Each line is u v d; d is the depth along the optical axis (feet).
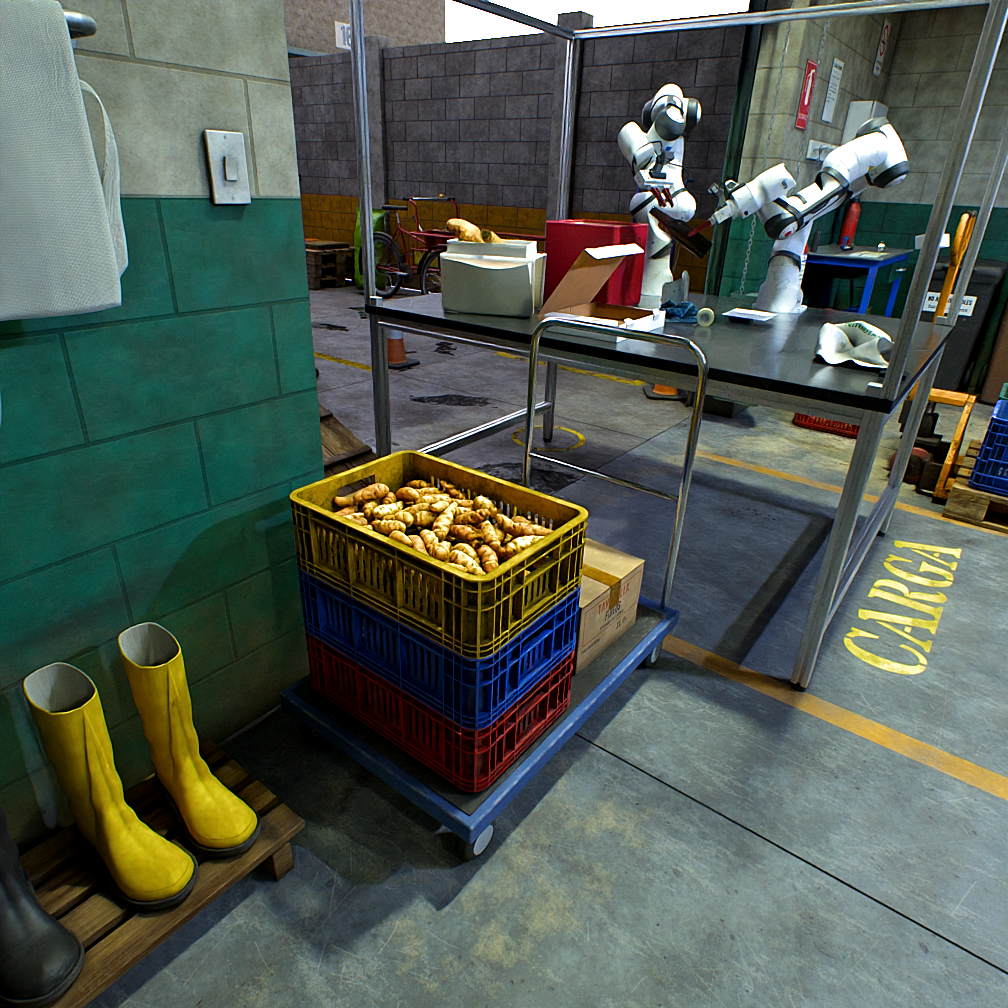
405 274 23.670
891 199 16.032
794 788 5.138
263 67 4.093
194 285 4.141
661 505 9.612
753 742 5.550
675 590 7.600
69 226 3.092
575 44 9.378
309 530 4.444
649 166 7.323
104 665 4.387
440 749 4.381
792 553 8.473
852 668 6.461
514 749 4.485
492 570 3.705
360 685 4.686
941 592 7.761
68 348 3.691
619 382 15.489
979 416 14.094
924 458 10.216
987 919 4.257
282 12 4.089
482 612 3.756
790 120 11.297
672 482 10.373
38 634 4.001
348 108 26.112
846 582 6.488
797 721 5.789
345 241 28.563
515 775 4.470
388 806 4.861
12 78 2.790
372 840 4.608
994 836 4.813
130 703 4.617
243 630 5.211
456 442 9.640
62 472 3.848
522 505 4.722
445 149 24.025
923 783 5.225
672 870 4.485
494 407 13.454
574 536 4.341
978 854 4.677
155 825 4.300
